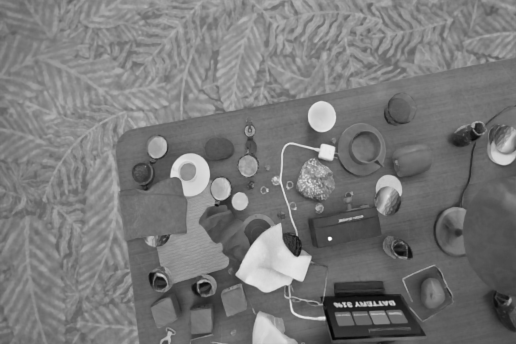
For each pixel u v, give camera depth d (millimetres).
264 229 1237
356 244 1255
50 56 2191
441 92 1306
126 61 2201
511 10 2294
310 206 1261
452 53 2262
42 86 2175
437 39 2266
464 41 2270
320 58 2237
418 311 1242
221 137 1252
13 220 2108
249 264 1208
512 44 2277
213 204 1247
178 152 1263
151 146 1223
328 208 1262
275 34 2241
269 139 1276
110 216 2125
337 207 1263
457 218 1250
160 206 1211
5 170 2130
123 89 2187
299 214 1257
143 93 2189
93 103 2175
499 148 1282
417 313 1242
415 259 1256
